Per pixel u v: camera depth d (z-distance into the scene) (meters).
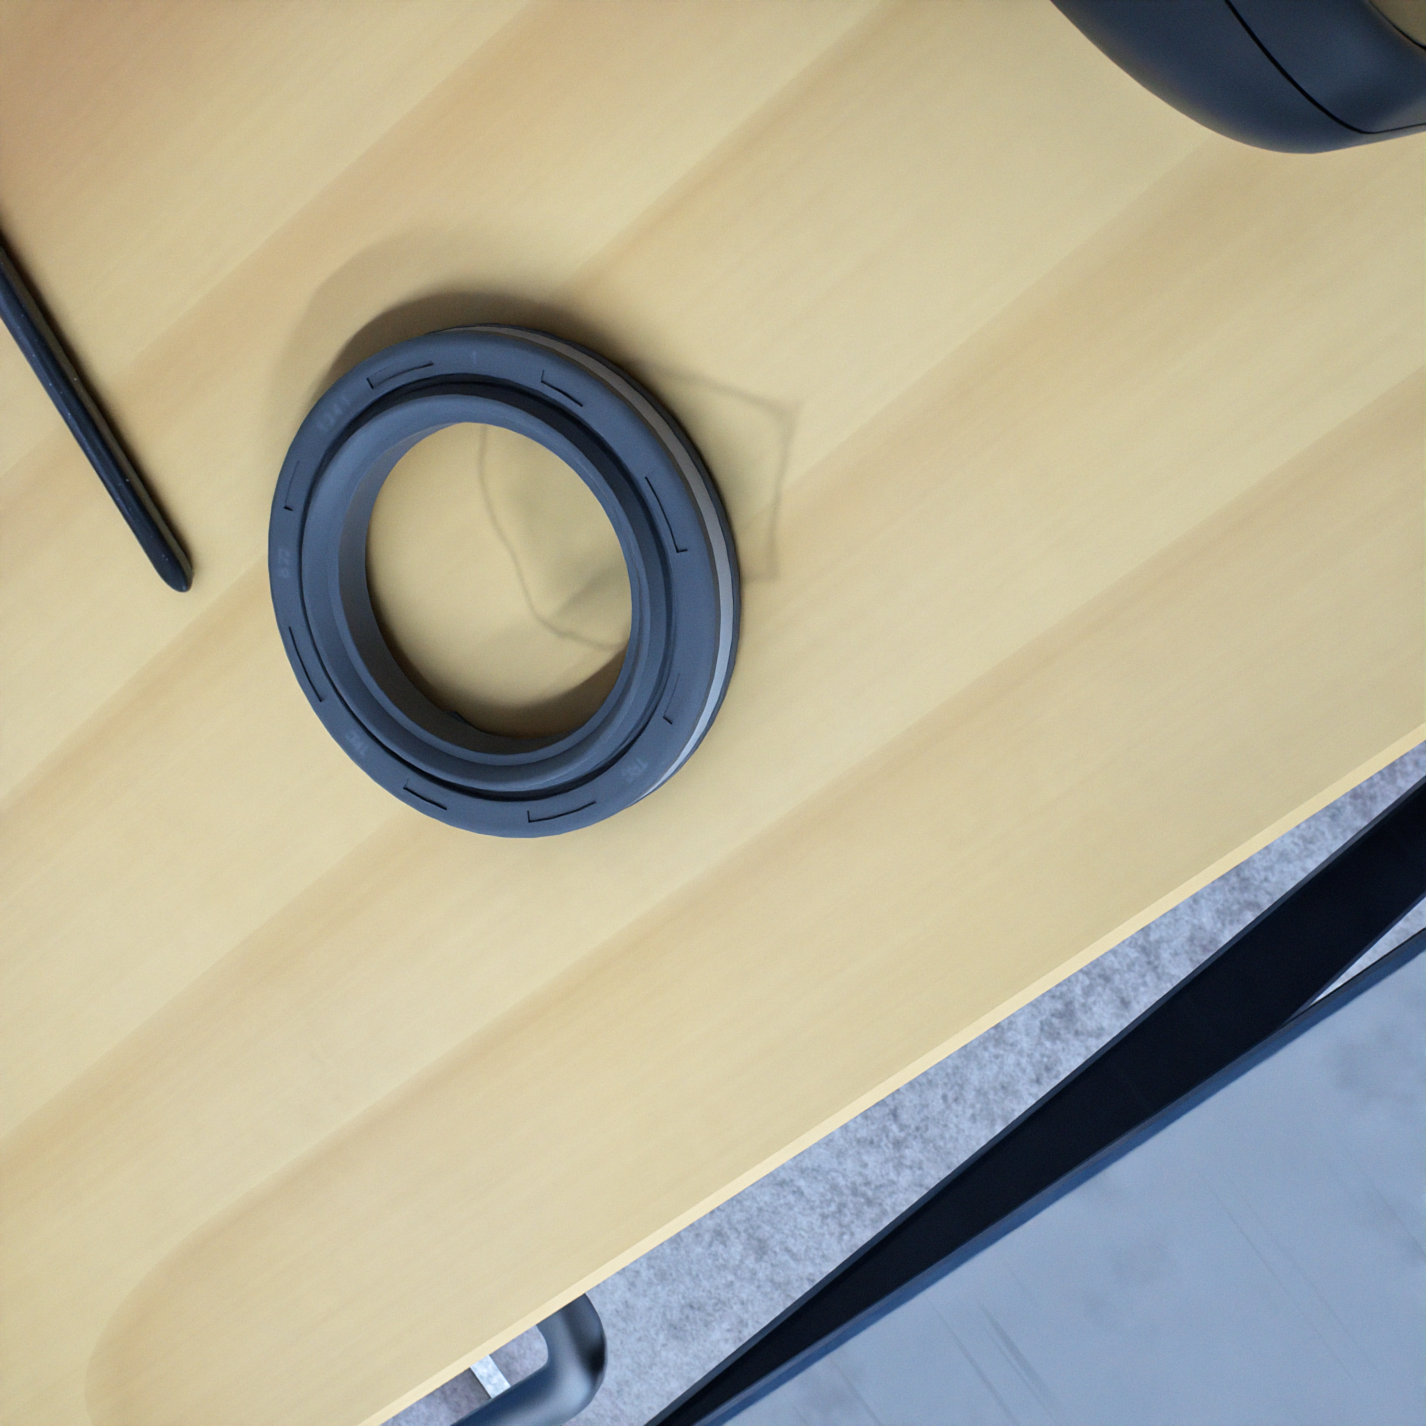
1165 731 0.378
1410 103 0.227
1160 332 0.367
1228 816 0.377
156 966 0.447
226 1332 0.457
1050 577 0.379
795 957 0.405
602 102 0.390
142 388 0.427
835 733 0.396
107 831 0.446
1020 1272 0.569
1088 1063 0.896
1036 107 0.367
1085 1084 0.871
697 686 0.394
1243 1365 0.555
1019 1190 0.827
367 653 0.414
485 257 0.401
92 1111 0.458
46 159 0.425
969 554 0.383
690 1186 0.419
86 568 0.437
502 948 0.423
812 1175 1.494
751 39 0.380
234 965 0.442
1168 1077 0.899
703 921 0.409
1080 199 0.368
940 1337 0.579
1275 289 0.360
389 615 0.419
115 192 0.422
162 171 0.418
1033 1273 0.568
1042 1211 0.565
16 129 0.426
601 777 0.402
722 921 0.408
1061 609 0.380
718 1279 1.528
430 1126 0.434
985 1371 0.577
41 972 0.456
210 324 0.420
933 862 0.394
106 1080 0.456
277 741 0.430
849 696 0.394
